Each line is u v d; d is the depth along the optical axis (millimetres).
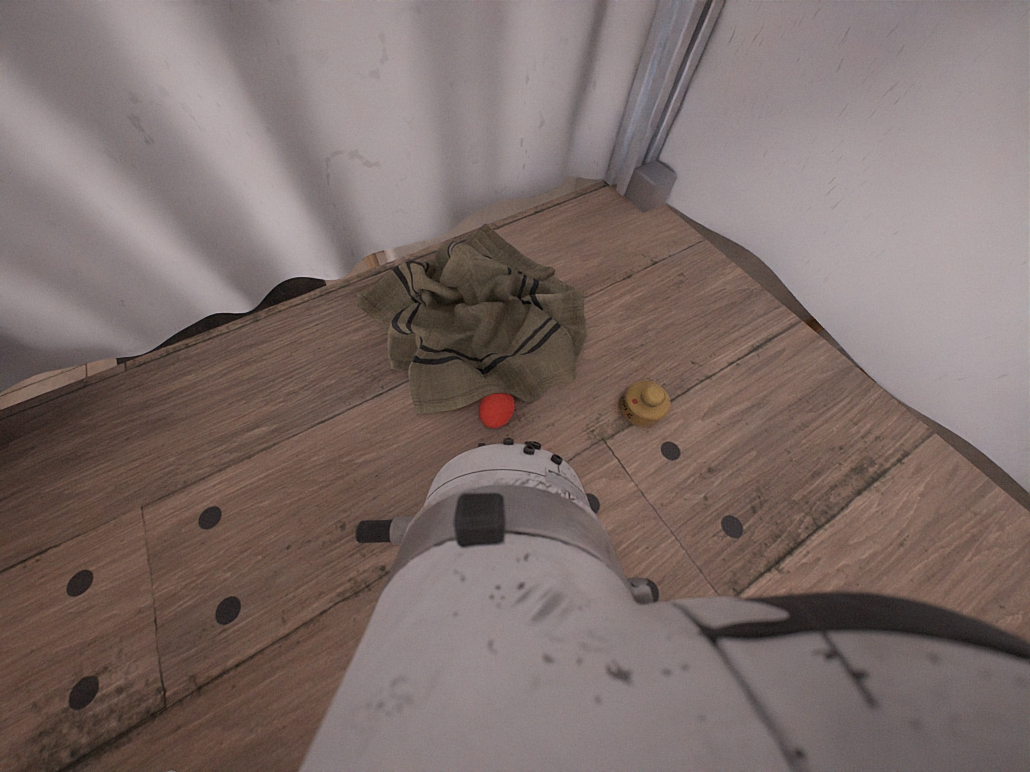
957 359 255
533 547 76
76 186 213
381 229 347
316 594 227
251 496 254
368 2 212
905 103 240
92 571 231
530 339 301
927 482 267
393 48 233
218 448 270
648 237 385
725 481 265
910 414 292
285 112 232
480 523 73
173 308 302
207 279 288
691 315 336
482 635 57
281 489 257
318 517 248
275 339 316
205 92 204
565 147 378
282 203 270
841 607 52
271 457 267
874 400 298
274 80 218
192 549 238
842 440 281
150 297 284
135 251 257
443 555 77
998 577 238
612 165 406
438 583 70
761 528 250
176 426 277
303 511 250
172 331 314
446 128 296
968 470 272
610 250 374
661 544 244
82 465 262
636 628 59
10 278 221
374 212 329
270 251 317
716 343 322
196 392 291
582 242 379
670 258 371
